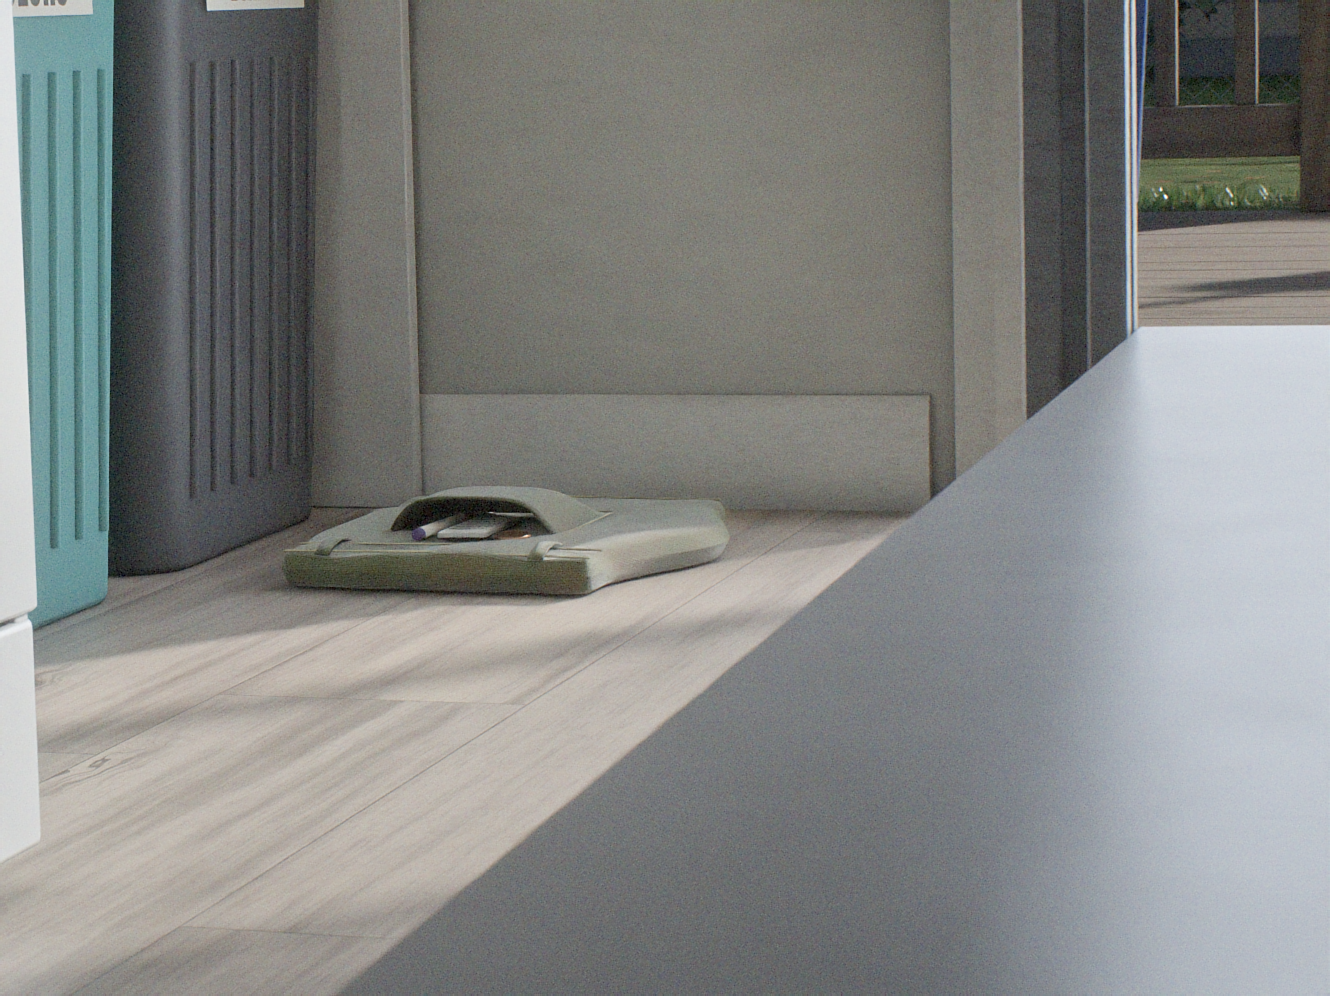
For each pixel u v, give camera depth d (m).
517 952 0.597
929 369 2.809
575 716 2.054
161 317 2.608
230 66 2.683
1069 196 1.614
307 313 2.854
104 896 1.673
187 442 2.639
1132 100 1.619
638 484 2.890
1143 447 1.215
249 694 2.158
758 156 2.838
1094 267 1.605
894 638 0.874
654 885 0.639
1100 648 0.850
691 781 0.722
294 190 2.807
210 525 2.687
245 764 1.957
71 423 2.445
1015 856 0.650
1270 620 0.879
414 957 0.596
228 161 2.688
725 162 2.848
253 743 2.012
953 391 2.804
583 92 2.882
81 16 2.431
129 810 1.854
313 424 2.869
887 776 0.720
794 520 2.790
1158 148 6.310
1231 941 0.587
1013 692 0.801
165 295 2.607
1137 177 6.051
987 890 0.626
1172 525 1.038
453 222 2.932
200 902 1.655
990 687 0.808
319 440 2.956
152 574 2.639
